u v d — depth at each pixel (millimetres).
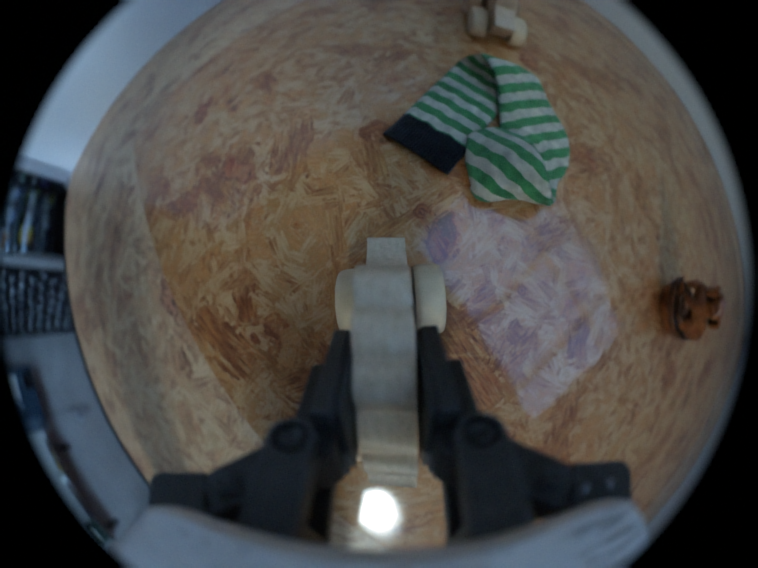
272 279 181
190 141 197
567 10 154
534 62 164
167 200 197
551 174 156
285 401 178
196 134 197
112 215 213
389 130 170
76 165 259
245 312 183
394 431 73
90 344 216
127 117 226
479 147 153
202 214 191
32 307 457
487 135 153
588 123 158
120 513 504
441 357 72
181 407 190
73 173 260
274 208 183
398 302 85
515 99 152
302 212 181
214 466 186
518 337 163
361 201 176
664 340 142
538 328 161
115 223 211
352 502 170
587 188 158
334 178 179
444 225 170
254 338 182
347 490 171
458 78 165
